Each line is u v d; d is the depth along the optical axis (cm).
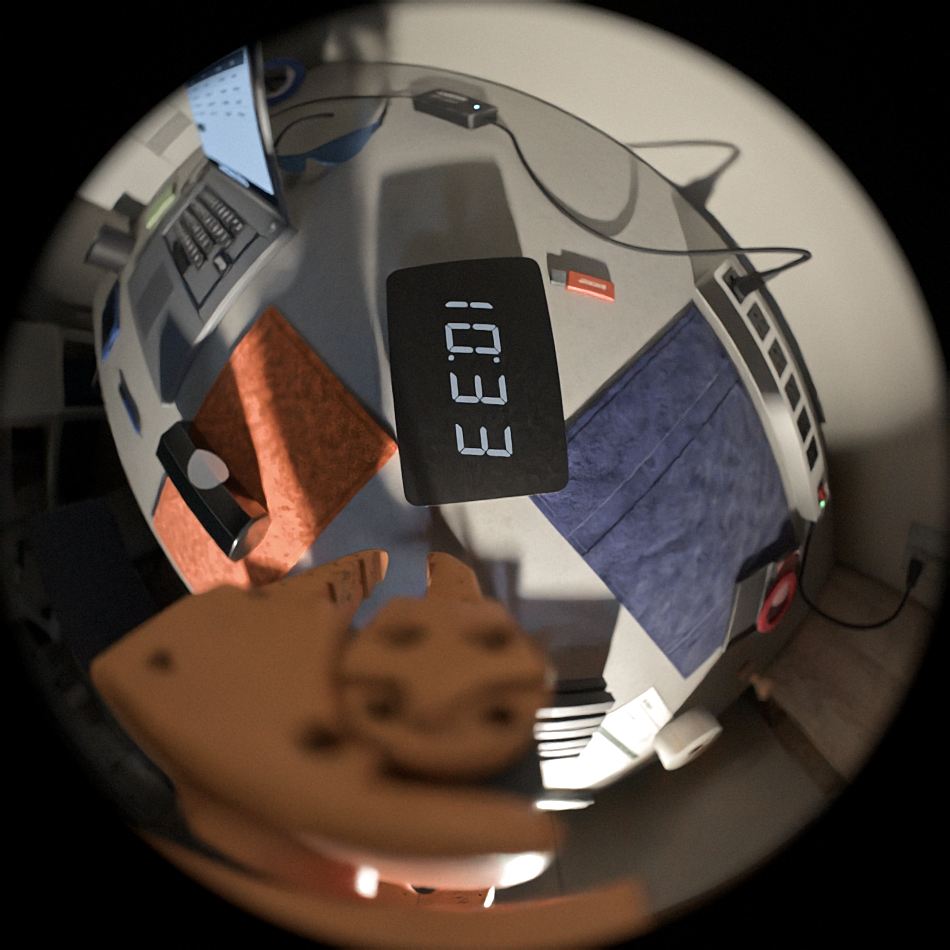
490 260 16.2
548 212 18.9
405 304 16.7
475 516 22.8
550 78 10.8
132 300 16.9
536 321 16.8
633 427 21.5
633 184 17.7
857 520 18.4
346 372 21.2
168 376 19.1
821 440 21.4
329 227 19.0
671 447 21.7
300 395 21.0
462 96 13.2
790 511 22.8
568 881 22.7
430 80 13.8
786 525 22.8
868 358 8.5
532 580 23.5
